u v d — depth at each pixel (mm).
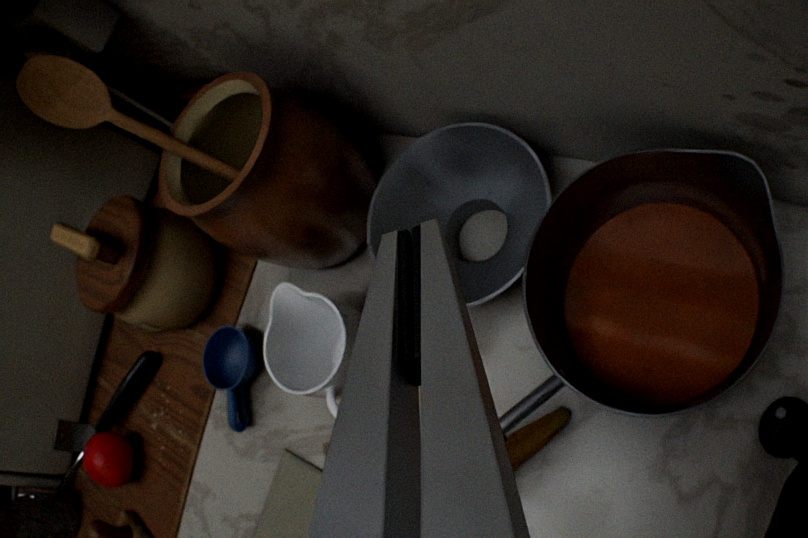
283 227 413
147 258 493
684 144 341
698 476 341
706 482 337
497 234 455
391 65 382
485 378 93
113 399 582
